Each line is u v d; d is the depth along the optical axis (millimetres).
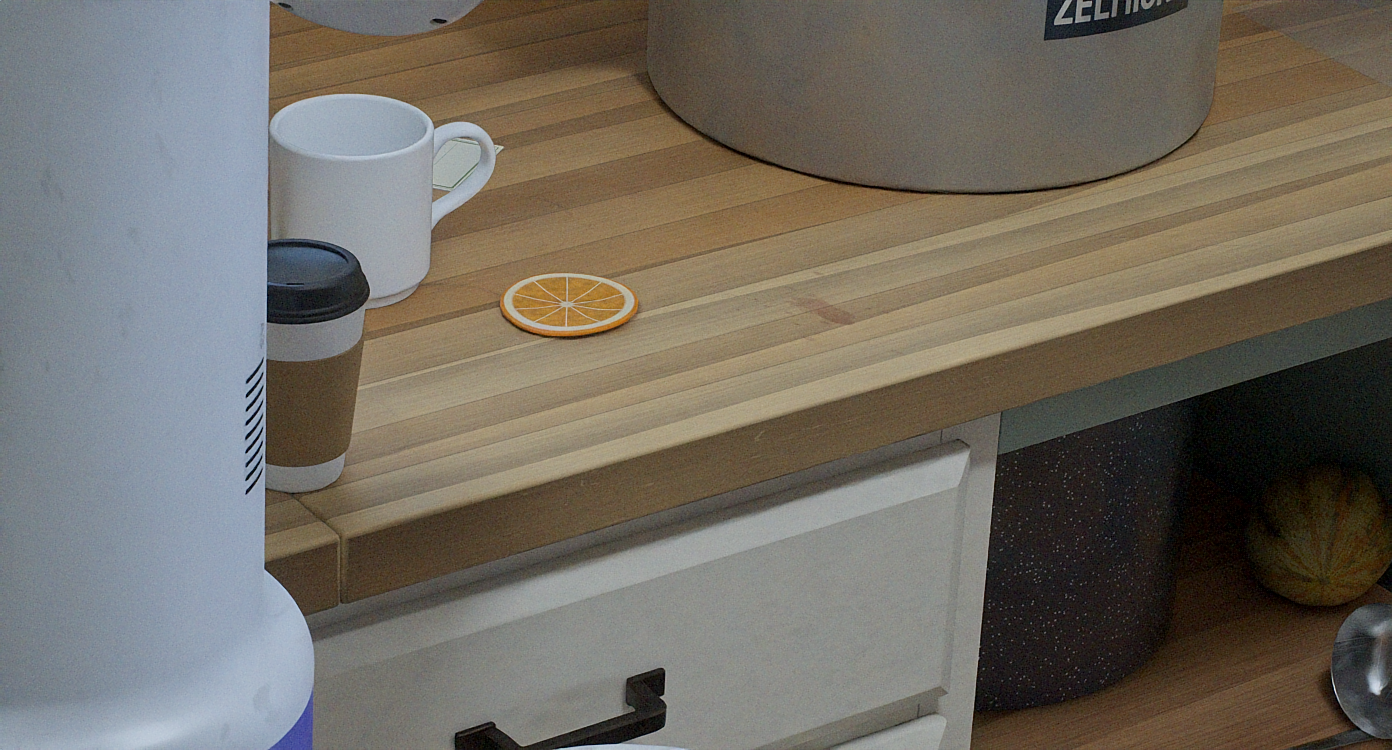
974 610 2093
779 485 1973
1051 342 1998
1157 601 2516
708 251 2064
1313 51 2340
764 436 1911
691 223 2093
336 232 1958
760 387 1931
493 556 1843
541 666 1904
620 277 2032
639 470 1874
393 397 1905
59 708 1057
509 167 2146
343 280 1771
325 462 1810
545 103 2225
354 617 1850
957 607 2084
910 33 2094
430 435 1873
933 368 1959
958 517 2031
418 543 1814
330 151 2018
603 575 1908
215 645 1082
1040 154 2132
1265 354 2141
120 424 1030
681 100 2199
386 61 2268
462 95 2229
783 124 2143
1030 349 1991
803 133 2139
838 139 2131
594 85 2250
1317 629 2587
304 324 1764
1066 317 2013
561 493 1851
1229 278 2062
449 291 2009
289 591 1782
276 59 2263
